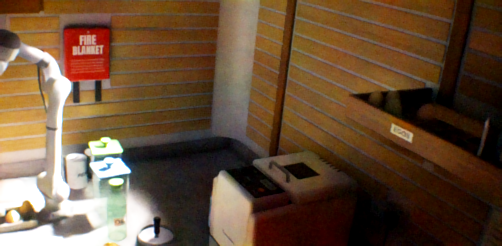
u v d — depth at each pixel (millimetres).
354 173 1553
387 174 1426
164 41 1915
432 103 1241
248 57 2056
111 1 1746
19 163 1767
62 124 1814
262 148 2040
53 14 1657
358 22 1468
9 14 1577
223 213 1372
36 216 1513
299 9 1717
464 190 1197
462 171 858
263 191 1275
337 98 1590
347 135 1566
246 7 2001
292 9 1740
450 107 1213
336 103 1599
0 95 1656
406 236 1380
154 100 1984
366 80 1466
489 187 811
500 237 1108
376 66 1423
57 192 1510
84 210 1630
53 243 1430
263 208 1253
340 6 1530
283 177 1361
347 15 1512
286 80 1835
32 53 1340
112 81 1860
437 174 1269
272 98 1936
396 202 1409
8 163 1756
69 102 1799
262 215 1235
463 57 1163
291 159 1482
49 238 1451
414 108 1092
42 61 1374
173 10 1887
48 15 1649
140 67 1901
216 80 2109
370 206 1508
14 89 1672
